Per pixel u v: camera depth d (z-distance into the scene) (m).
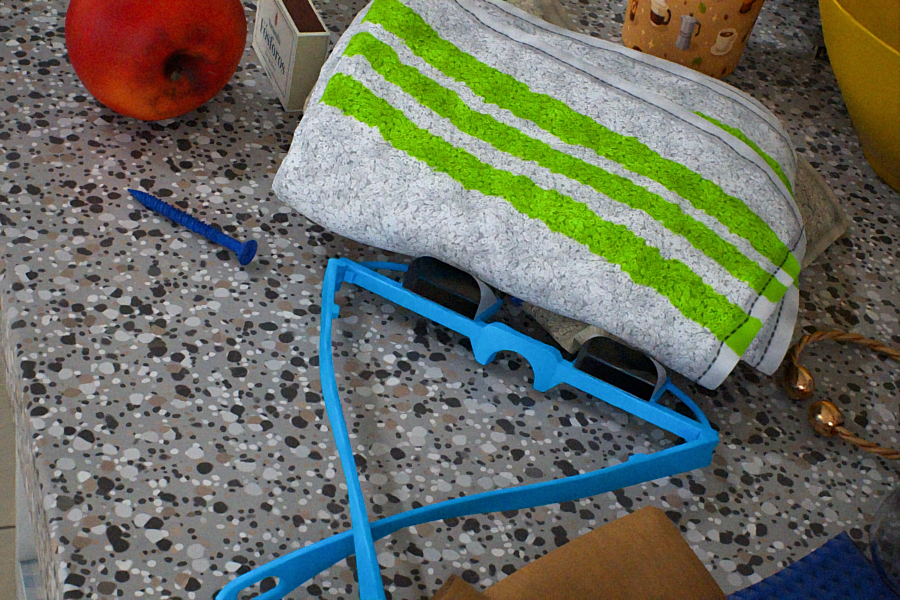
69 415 0.472
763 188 0.551
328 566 0.428
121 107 0.581
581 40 0.602
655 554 0.426
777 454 0.523
